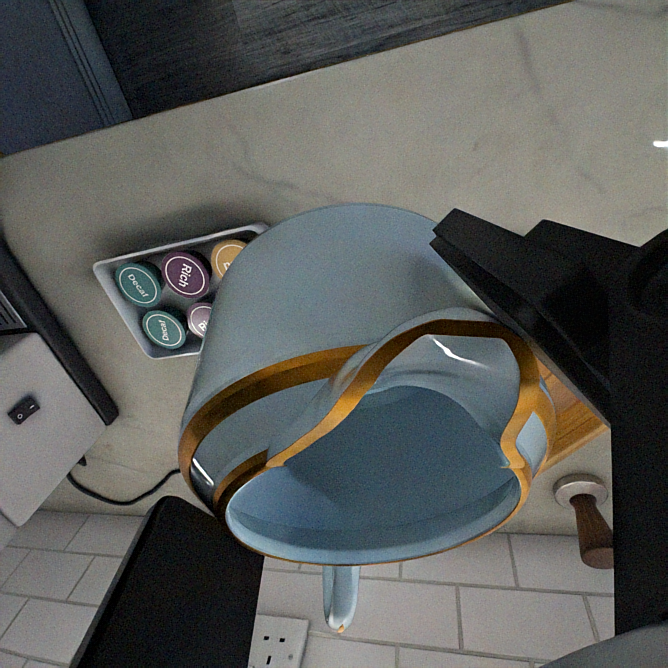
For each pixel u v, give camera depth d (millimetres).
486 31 258
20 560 693
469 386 58
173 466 610
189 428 72
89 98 1066
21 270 441
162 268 377
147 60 1102
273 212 353
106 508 730
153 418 551
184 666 71
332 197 336
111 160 351
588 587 482
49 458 447
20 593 638
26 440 424
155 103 1163
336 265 75
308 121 306
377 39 988
